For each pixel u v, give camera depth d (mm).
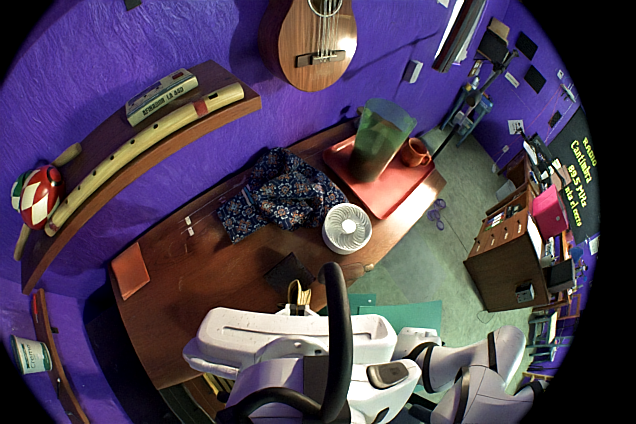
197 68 245
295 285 287
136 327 363
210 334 141
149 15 125
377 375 79
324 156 583
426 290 1121
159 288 420
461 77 1057
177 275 439
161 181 420
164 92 183
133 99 186
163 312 393
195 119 173
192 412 346
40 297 174
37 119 85
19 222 115
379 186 549
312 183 505
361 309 480
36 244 107
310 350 129
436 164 1632
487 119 1568
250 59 308
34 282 92
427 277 1162
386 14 307
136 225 460
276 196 492
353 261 460
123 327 397
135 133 178
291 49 240
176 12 148
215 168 516
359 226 447
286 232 493
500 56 510
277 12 189
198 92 205
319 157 595
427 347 301
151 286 420
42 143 118
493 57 591
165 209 503
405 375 73
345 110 644
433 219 1354
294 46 237
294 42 231
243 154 543
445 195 1470
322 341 147
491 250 862
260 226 488
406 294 1122
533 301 434
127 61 164
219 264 456
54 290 292
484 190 1520
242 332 156
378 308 478
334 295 59
